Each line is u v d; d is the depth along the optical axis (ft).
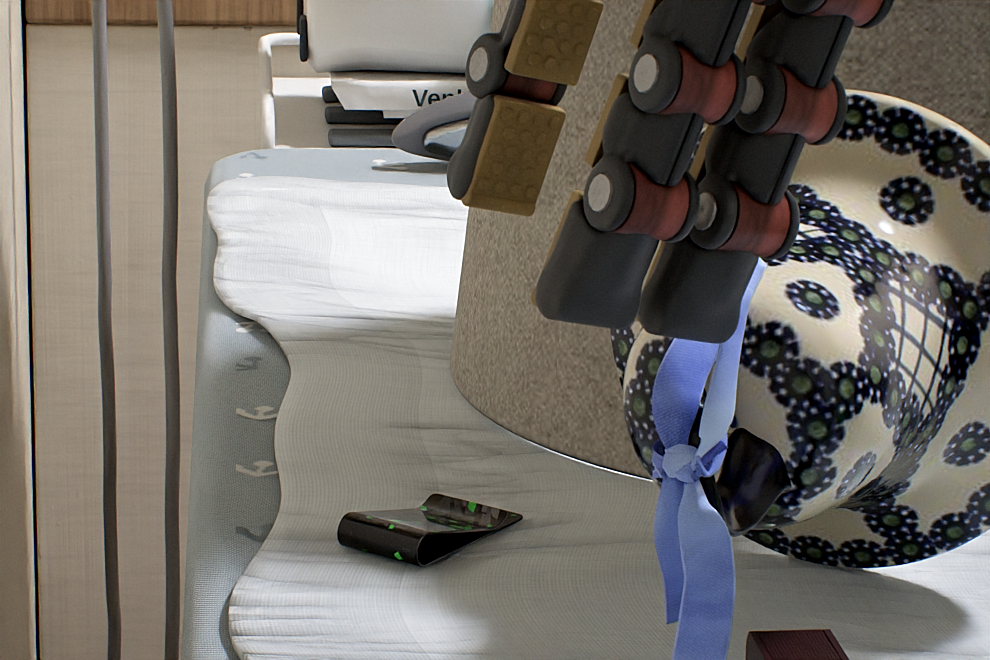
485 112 2.080
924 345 2.218
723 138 1.912
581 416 2.670
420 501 2.570
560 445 2.693
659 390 2.048
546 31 2.062
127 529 5.225
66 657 5.286
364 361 2.971
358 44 4.248
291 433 2.741
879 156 2.300
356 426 2.768
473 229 2.849
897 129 2.300
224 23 4.967
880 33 2.491
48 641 5.274
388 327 3.100
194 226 5.075
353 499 2.564
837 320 2.139
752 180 1.904
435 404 2.851
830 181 2.300
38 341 5.111
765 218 1.912
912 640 2.284
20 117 4.921
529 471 2.660
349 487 2.595
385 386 2.898
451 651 2.239
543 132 2.098
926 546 2.381
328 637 2.250
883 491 2.316
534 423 2.719
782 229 1.922
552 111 2.094
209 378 2.962
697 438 2.066
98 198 4.751
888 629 2.305
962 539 2.369
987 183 2.281
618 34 2.595
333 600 2.324
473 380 2.824
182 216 5.068
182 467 5.200
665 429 2.050
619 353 2.458
